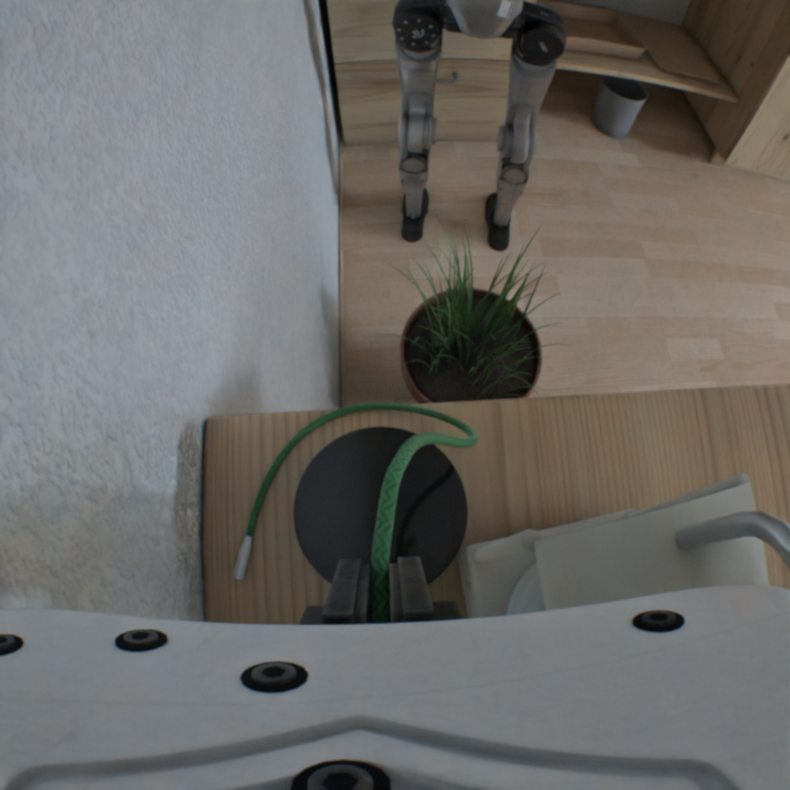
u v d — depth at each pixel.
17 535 0.129
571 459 0.302
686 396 0.313
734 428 0.305
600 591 0.122
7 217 0.124
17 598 0.122
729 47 1.141
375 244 1.370
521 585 0.220
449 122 1.341
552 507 0.294
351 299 1.318
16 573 0.125
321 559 0.239
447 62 1.126
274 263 0.550
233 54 0.359
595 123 1.515
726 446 0.302
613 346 1.267
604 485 0.297
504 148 1.018
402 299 1.315
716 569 0.114
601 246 1.365
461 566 0.269
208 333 0.335
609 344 1.269
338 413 0.310
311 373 0.792
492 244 1.344
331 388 1.047
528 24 0.719
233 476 0.303
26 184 0.131
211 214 0.337
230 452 0.308
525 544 0.141
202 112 0.303
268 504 0.298
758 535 0.087
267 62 0.486
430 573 0.236
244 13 0.375
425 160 1.113
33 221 0.139
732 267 1.351
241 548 0.284
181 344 0.286
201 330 0.321
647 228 1.389
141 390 0.232
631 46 1.169
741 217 1.419
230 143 0.374
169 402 0.266
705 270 1.345
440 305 1.048
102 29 0.157
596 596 0.123
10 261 0.129
